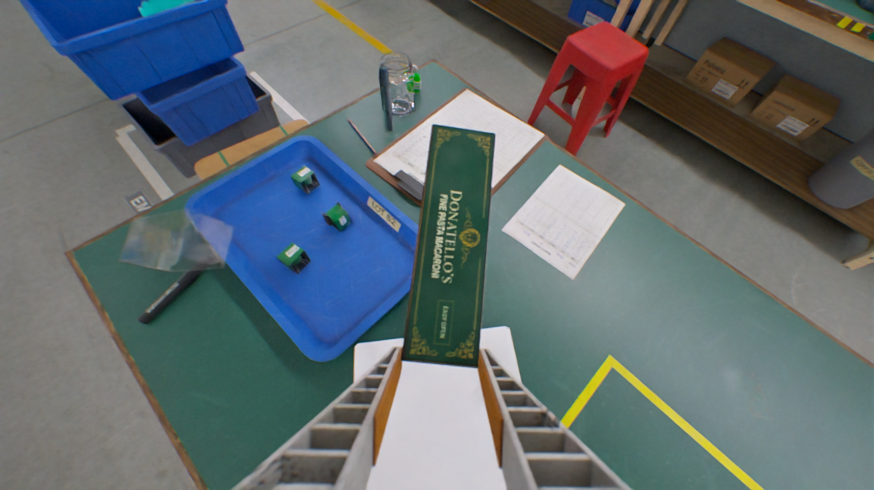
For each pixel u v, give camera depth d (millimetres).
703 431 463
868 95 1630
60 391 1081
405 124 706
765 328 543
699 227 1577
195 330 480
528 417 105
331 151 615
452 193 180
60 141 1555
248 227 562
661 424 464
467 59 2070
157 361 457
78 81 1747
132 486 980
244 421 431
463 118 721
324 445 93
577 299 544
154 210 567
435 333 160
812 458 457
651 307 546
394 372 138
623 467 436
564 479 82
